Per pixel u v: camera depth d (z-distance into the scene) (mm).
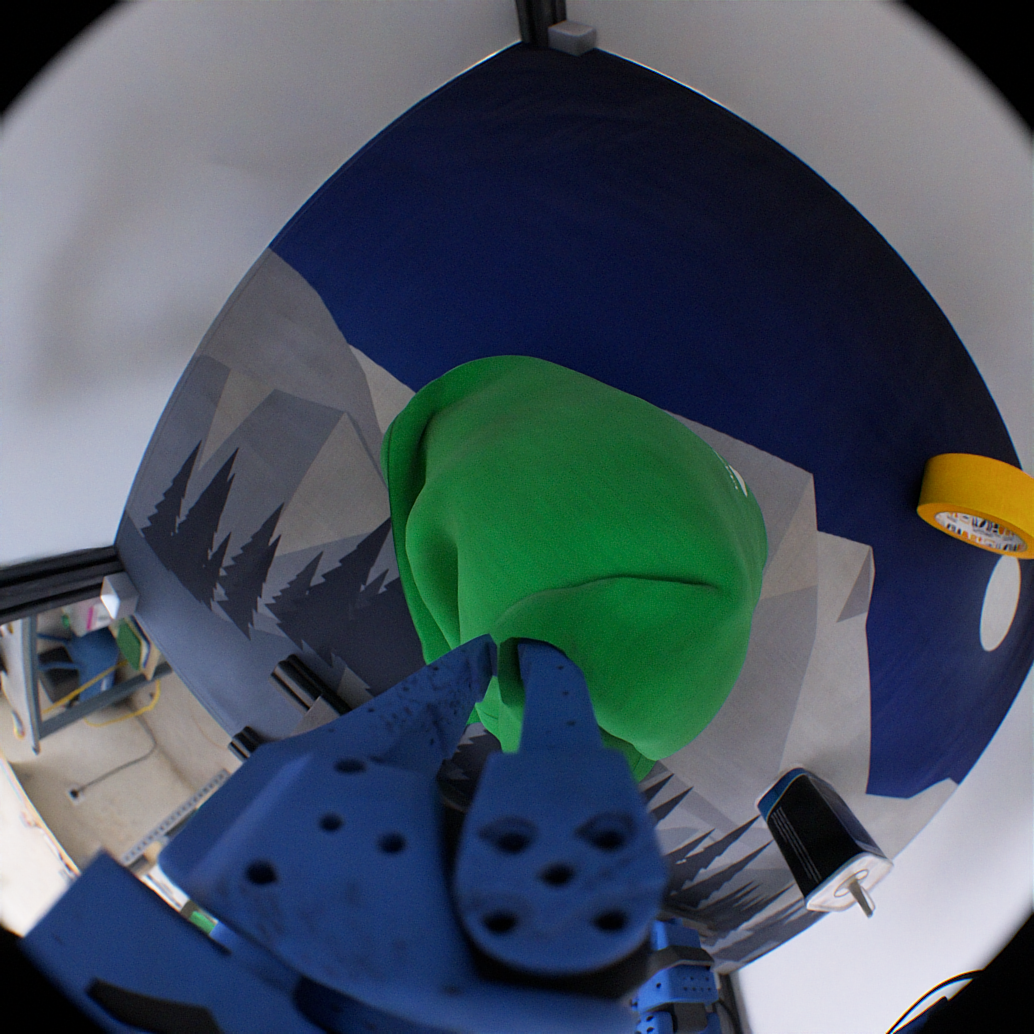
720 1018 174
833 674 214
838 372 198
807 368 201
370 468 234
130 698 1364
